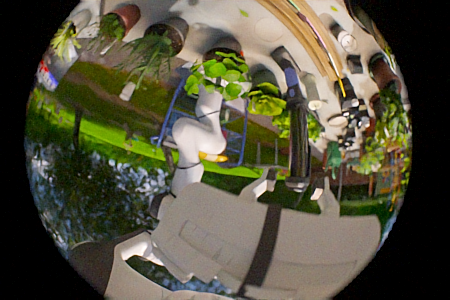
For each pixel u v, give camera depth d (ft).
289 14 0.368
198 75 0.885
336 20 0.234
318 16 0.320
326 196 0.226
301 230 0.169
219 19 0.653
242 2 0.464
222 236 0.217
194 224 0.256
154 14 0.556
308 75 0.925
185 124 1.367
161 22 0.498
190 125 1.401
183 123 1.370
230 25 0.699
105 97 6.627
